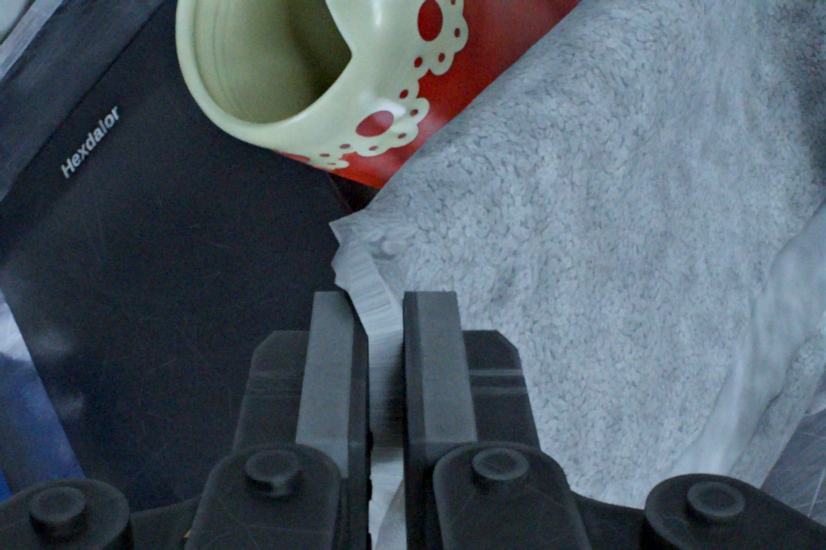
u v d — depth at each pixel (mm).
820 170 278
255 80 315
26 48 420
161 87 432
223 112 280
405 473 124
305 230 390
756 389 253
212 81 295
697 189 225
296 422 113
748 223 257
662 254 208
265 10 319
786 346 269
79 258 453
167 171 428
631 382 196
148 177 433
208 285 414
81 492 91
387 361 124
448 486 94
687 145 213
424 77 269
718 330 233
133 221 437
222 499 93
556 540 87
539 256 164
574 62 177
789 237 274
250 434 111
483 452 97
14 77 430
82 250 452
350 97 259
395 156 290
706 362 225
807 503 311
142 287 432
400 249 131
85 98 456
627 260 193
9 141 462
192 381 416
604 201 178
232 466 97
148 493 426
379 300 124
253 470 94
